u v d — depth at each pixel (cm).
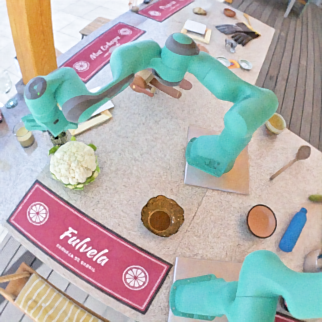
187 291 74.3
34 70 93.1
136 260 84.1
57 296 92.5
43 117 69.2
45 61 95.8
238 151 94.9
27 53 85.6
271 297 48.1
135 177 100.4
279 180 112.4
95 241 84.6
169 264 85.4
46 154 97.7
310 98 305.8
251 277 51.5
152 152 107.4
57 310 88.9
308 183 115.1
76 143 90.8
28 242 79.0
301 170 118.2
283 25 418.7
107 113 111.4
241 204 102.7
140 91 111.8
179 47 76.4
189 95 127.9
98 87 117.7
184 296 73.7
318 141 266.1
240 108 74.9
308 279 42.0
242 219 99.4
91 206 91.2
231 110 75.9
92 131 107.1
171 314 75.4
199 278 82.9
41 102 61.3
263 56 163.9
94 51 132.8
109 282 78.2
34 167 93.8
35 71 93.8
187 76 135.1
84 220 87.6
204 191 102.8
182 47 76.5
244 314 46.8
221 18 181.9
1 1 317.1
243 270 54.9
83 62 126.9
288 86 305.9
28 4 66.4
